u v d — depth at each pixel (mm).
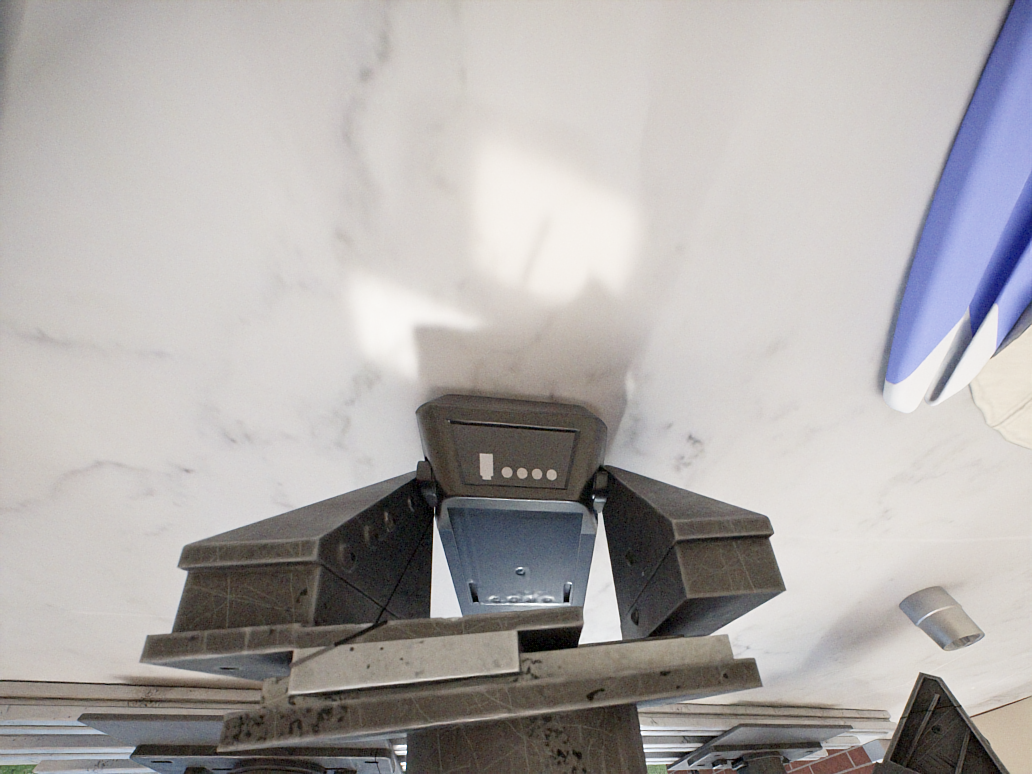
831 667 370
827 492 186
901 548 228
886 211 104
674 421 148
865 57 84
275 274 102
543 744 63
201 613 63
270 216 94
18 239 92
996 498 201
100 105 79
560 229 101
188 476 146
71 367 114
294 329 112
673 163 93
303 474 150
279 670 72
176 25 72
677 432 152
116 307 104
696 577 75
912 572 250
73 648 225
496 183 93
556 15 76
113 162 85
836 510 196
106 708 250
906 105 90
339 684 58
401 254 101
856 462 173
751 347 129
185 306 106
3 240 92
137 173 86
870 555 230
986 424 163
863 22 80
